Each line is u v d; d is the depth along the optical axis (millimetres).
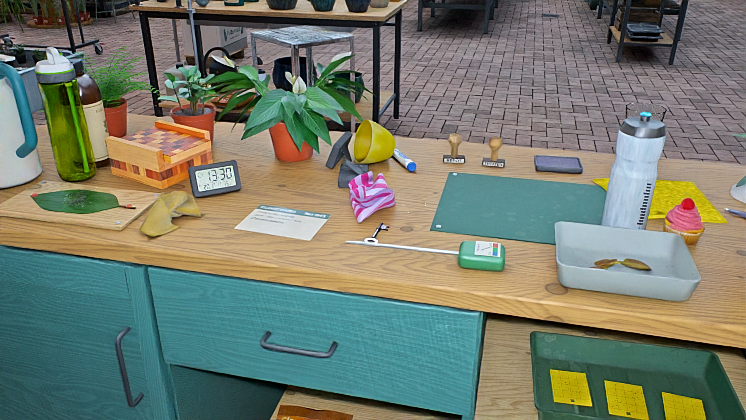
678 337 892
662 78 5795
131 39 7432
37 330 1214
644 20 6760
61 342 1212
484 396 1304
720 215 1169
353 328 1027
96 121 1342
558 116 4754
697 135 4359
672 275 978
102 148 1370
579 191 1267
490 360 1407
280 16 3824
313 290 1016
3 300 1200
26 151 1244
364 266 1007
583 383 1334
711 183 1312
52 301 1169
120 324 1153
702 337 883
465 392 1028
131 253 1072
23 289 1174
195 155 1337
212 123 1500
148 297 1108
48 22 8006
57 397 1287
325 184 1304
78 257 1110
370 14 3734
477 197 1240
